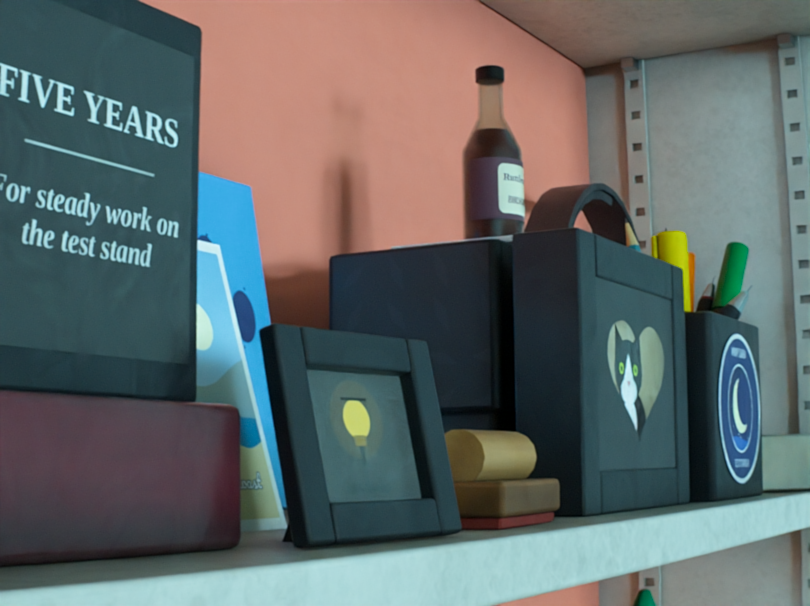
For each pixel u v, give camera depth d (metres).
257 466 0.437
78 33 0.308
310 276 0.665
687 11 0.874
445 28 0.814
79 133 0.307
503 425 0.539
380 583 0.317
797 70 0.921
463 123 0.825
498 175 0.617
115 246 0.316
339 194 0.694
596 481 0.510
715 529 0.555
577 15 0.886
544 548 0.401
